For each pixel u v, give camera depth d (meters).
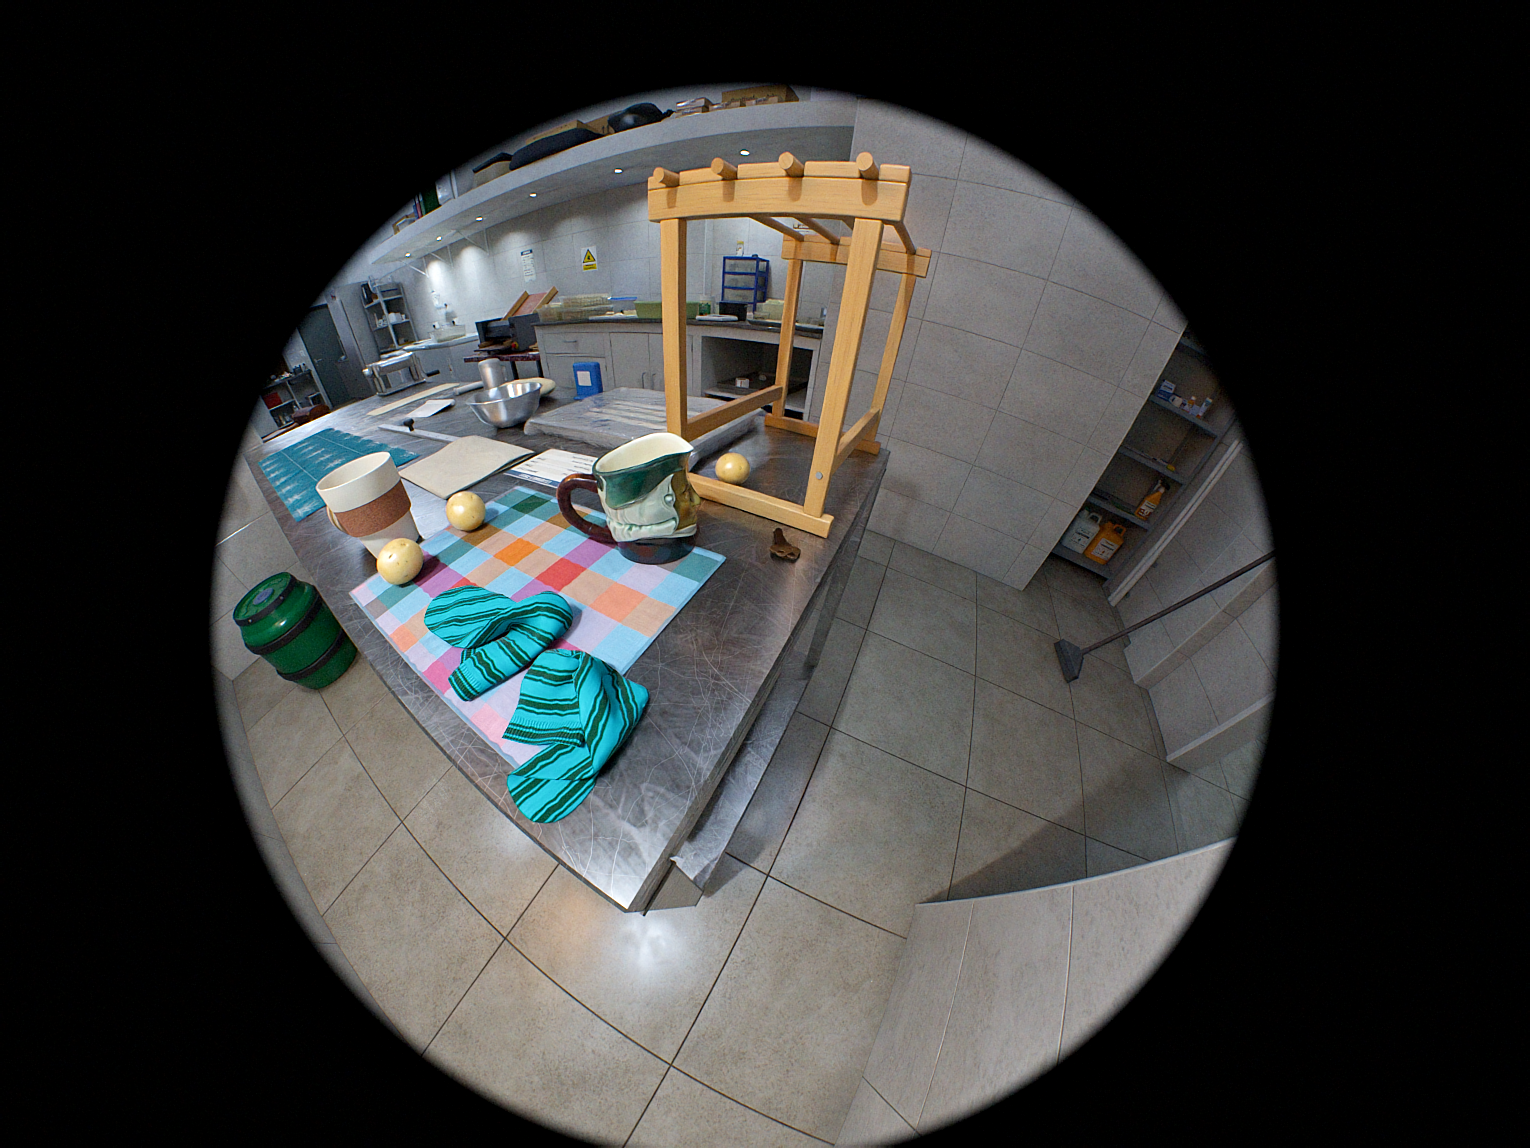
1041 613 1.689
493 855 0.817
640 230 2.041
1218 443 1.138
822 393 1.672
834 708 1.240
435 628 0.272
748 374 2.181
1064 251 0.817
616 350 1.973
